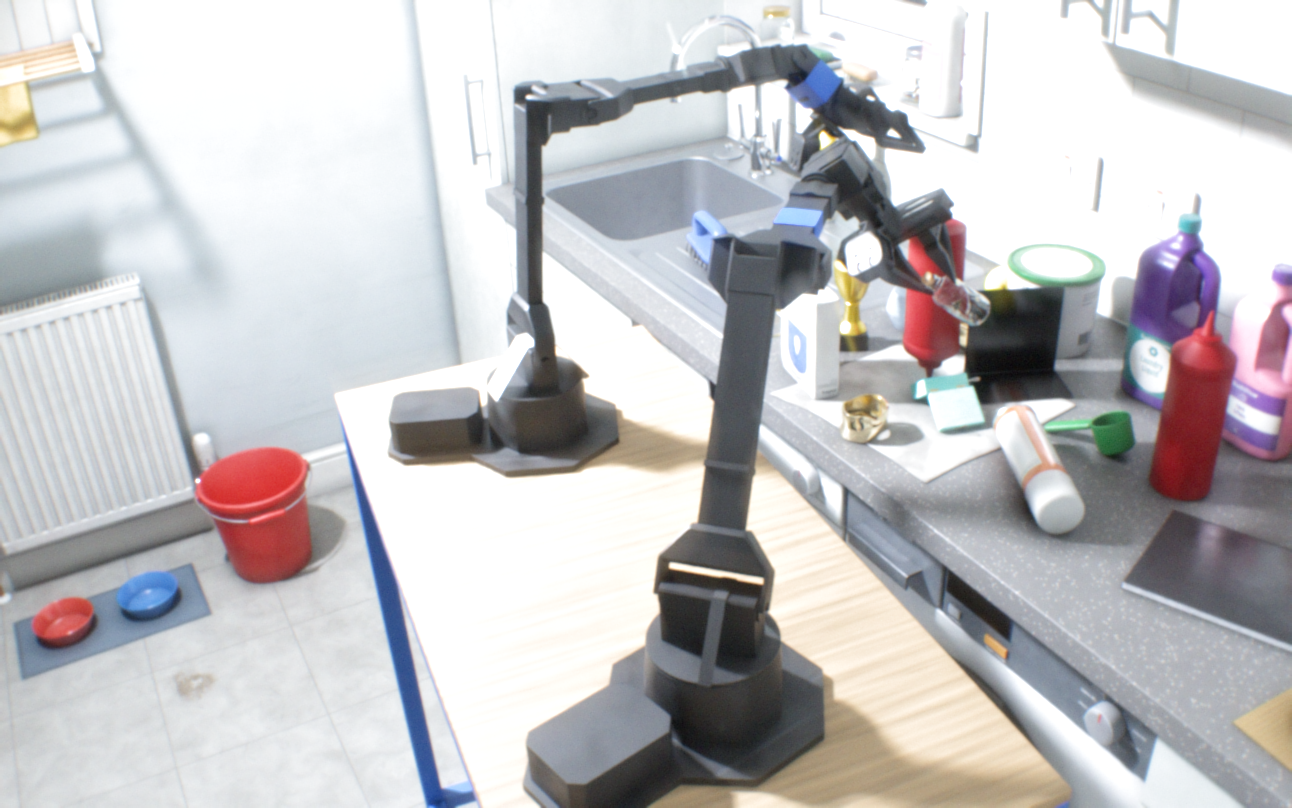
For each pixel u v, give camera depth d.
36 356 2.600
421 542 1.364
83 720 2.453
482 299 2.909
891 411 1.647
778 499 1.407
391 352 3.152
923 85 2.120
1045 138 1.887
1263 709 1.106
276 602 2.798
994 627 1.457
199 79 2.618
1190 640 1.207
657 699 1.066
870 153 2.318
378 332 3.109
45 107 2.472
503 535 1.369
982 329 1.687
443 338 3.211
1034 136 1.908
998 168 2.007
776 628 1.083
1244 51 1.160
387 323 3.111
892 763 1.038
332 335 3.048
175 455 2.873
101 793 2.267
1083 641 1.218
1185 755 1.114
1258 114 1.513
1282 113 1.478
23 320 2.552
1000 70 1.932
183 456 2.890
